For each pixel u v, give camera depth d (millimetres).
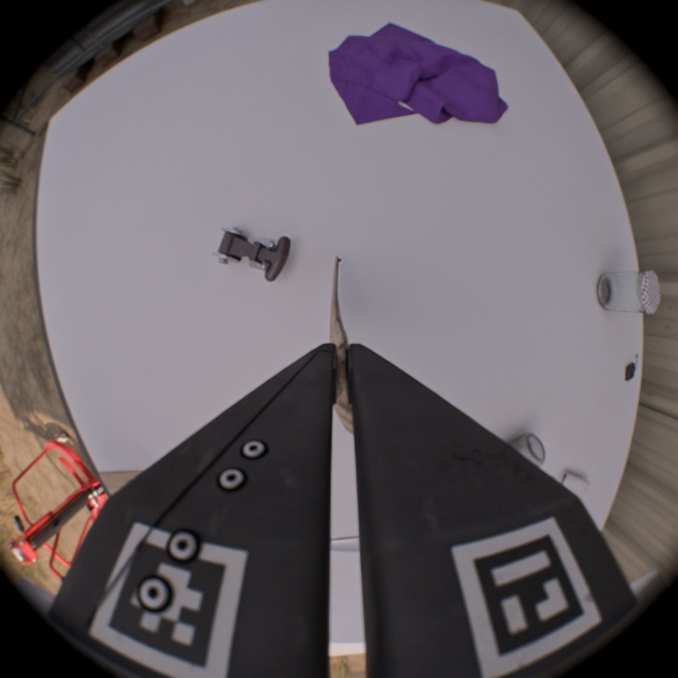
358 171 299
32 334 1066
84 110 237
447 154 297
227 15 226
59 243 283
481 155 298
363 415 55
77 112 234
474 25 244
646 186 265
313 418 53
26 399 1131
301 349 329
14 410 1138
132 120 259
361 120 284
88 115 242
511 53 257
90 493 897
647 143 206
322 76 270
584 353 349
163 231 298
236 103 272
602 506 429
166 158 280
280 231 307
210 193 294
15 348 1066
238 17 230
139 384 327
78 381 322
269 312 321
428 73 255
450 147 295
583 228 317
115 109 249
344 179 300
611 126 271
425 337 333
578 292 333
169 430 339
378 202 306
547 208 311
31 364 1095
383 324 328
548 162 299
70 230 282
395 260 317
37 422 1162
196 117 271
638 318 347
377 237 313
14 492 476
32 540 404
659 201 245
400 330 330
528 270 325
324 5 234
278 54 258
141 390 329
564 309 336
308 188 300
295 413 54
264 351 327
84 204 277
